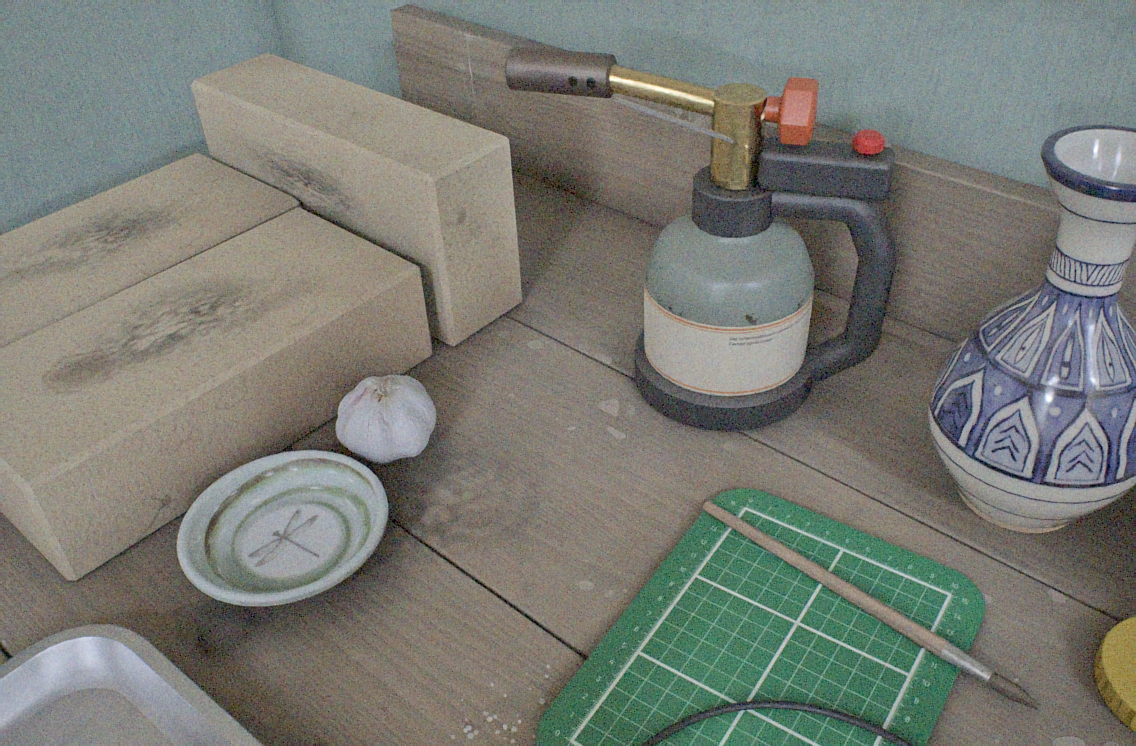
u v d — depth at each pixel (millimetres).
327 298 551
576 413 567
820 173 485
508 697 426
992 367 444
